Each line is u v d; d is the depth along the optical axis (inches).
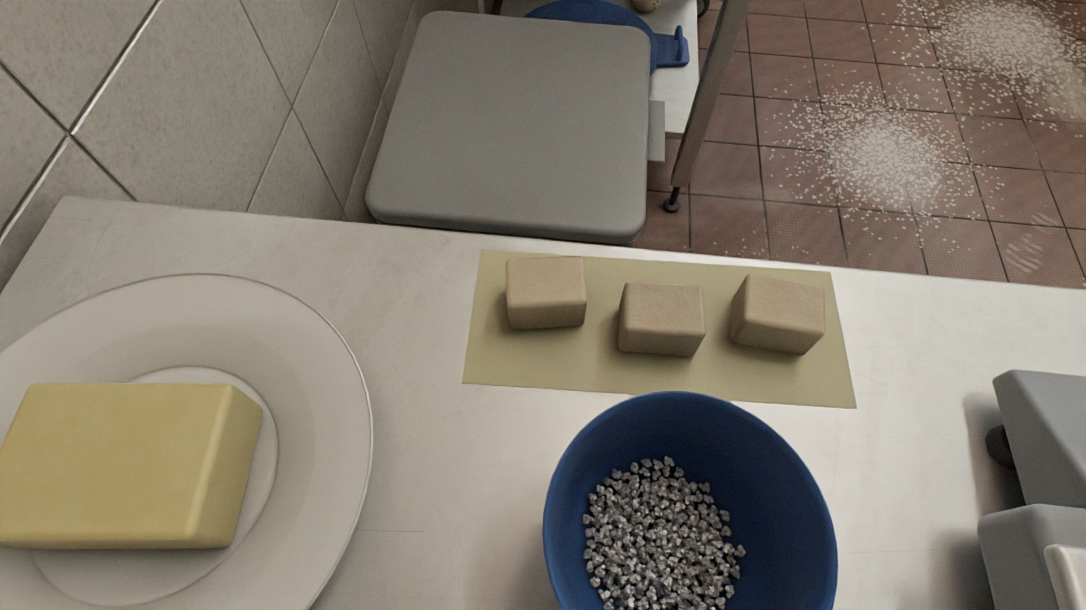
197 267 13.67
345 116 33.04
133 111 17.63
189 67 19.89
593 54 33.98
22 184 14.36
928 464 11.88
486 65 33.32
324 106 30.30
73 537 9.25
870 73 69.94
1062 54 72.33
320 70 29.47
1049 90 69.24
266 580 10.05
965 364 12.96
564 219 28.28
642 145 30.69
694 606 10.04
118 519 9.35
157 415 10.16
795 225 58.92
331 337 12.07
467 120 31.24
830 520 8.44
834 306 13.55
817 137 64.76
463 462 11.67
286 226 14.29
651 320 11.93
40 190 14.86
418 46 33.94
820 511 8.60
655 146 31.63
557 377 12.55
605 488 10.94
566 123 31.31
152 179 18.67
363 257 13.92
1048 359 13.07
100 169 16.65
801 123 65.73
